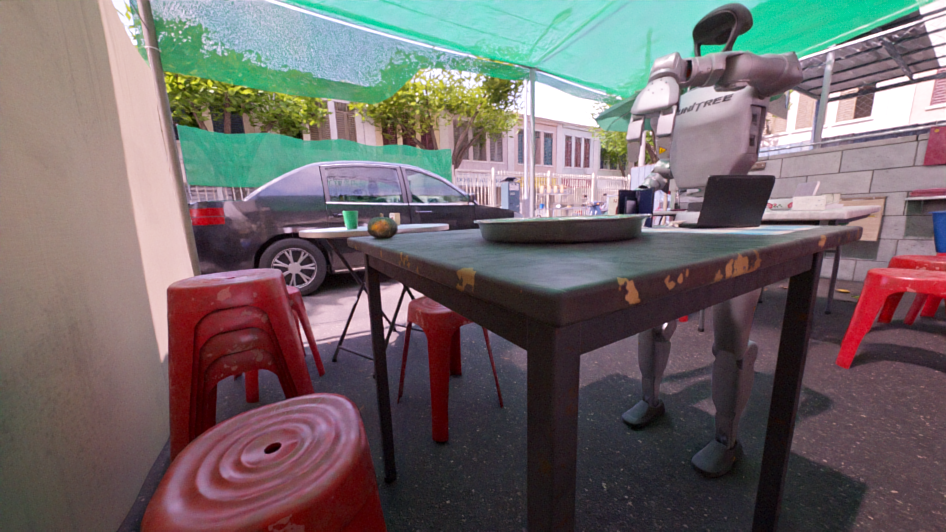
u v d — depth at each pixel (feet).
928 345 5.315
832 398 4.002
